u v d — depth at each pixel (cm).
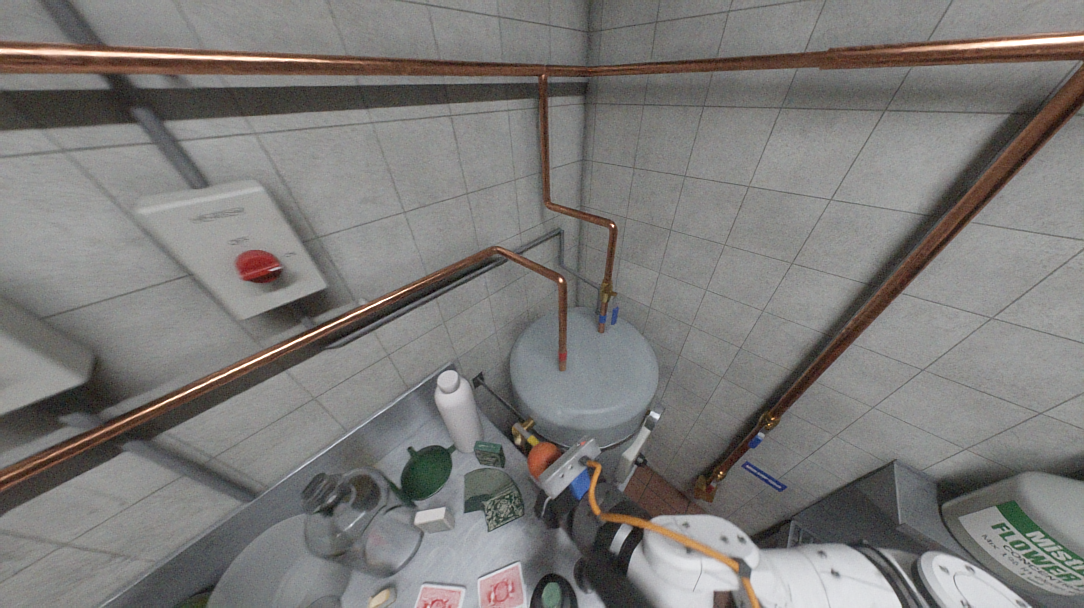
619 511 32.7
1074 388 46.7
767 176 60.4
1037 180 40.3
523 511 64.0
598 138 82.3
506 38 55.7
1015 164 37.9
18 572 36.0
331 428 60.9
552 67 61.1
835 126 50.7
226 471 49.1
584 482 37.2
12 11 23.6
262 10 33.0
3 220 26.7
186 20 29.6
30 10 24.1
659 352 106.7
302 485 60.1
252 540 56.6
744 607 28.2
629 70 63.9
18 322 27.8
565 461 36.3
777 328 73.8
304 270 41.0
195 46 30.6
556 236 94.9
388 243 54.4
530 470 47.2
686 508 137.7
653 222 83.2
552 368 78.2
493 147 63.2
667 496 141.8
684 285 86.2
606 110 76.9
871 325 60.5
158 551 46.3
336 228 47.0
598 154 84.8
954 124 42.6
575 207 96.5
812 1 46.0
